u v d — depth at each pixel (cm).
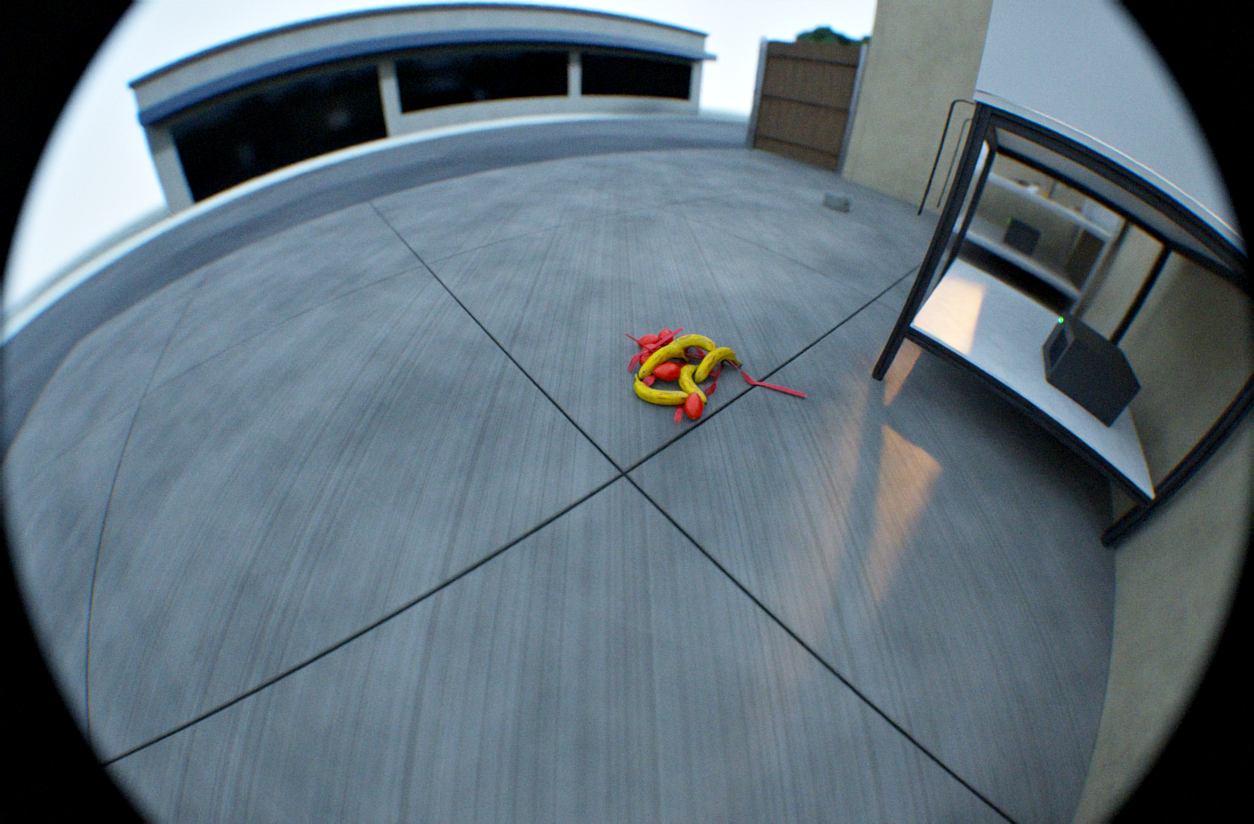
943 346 90.8
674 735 47.7
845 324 137.7
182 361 111.9
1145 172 30.4
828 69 385.8
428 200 263.2
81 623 32.6
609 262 166.2
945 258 229.2
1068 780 26.5
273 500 71.8
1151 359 75.5
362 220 236.3
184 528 61.1
